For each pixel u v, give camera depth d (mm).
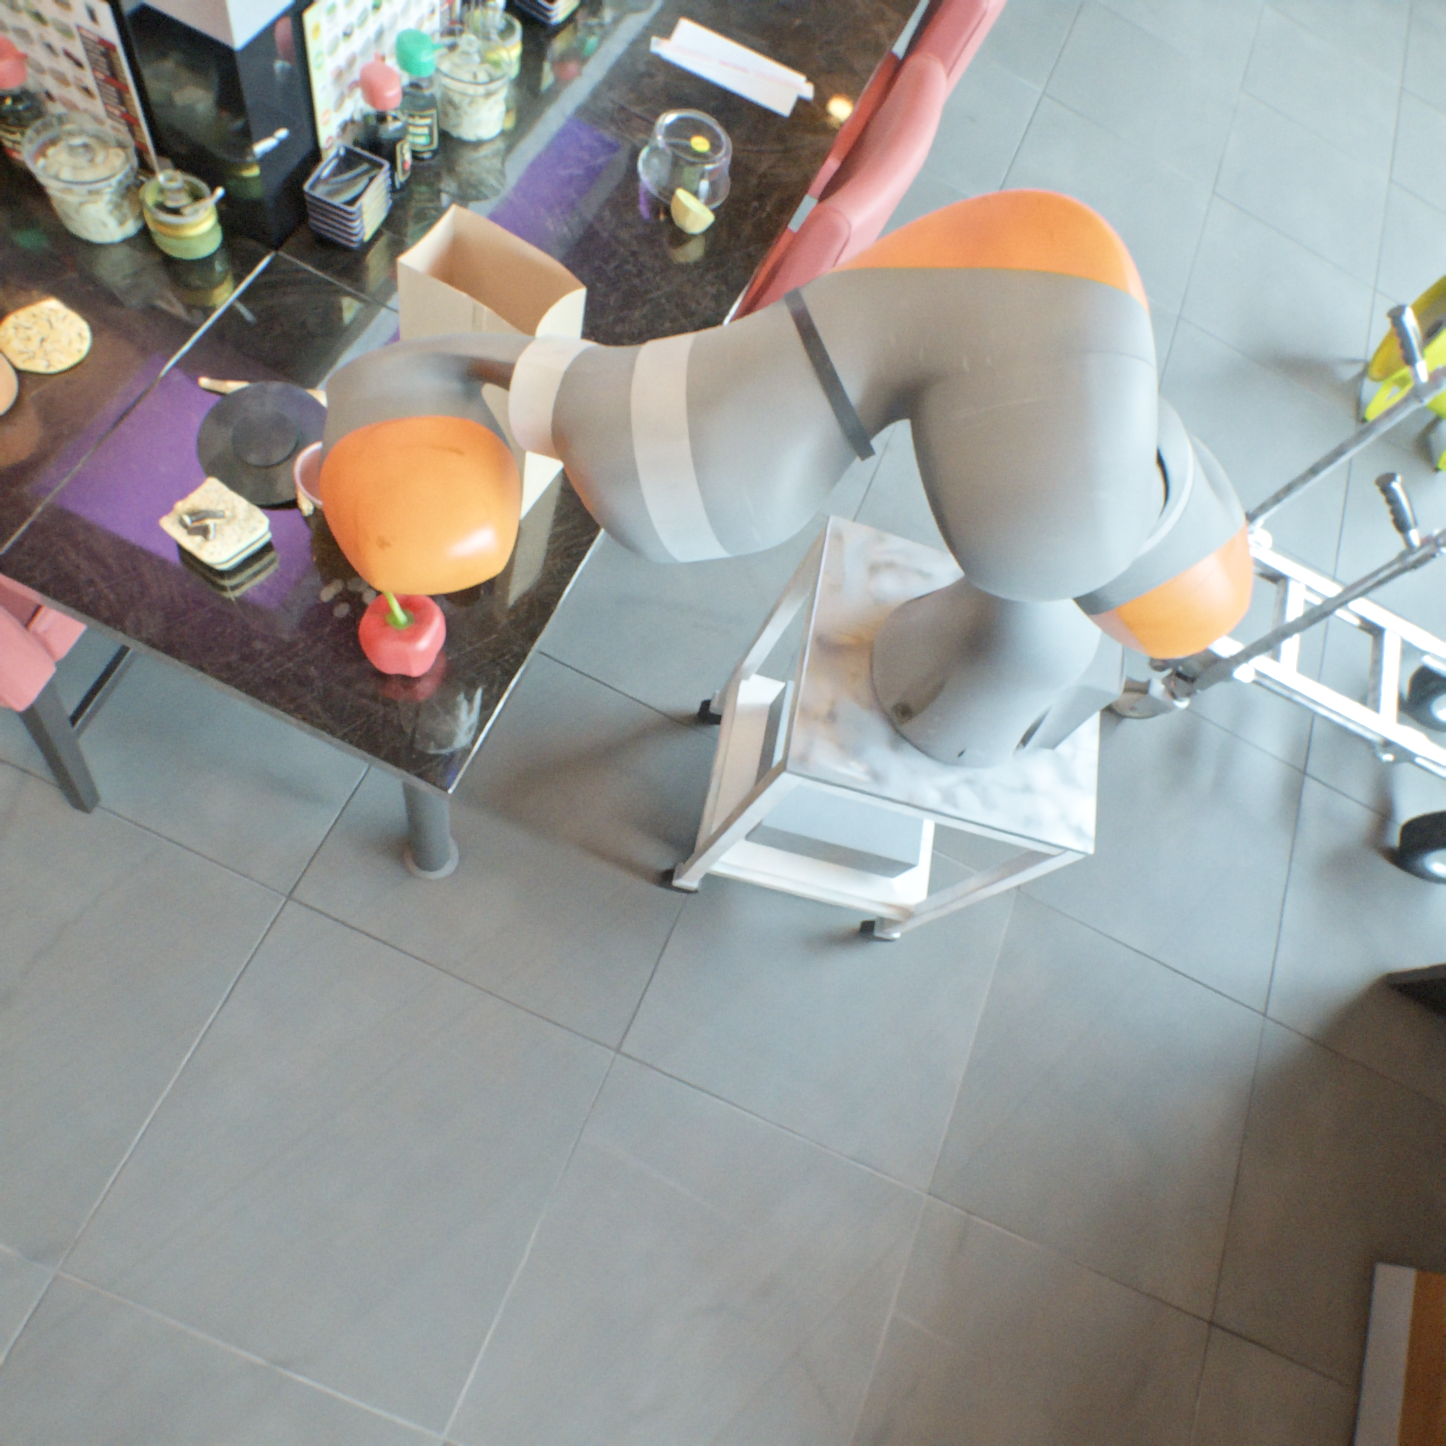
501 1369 1456
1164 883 2039
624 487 565
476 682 1042
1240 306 2763
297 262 1163
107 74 1020
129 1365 1345
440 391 619
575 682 1858
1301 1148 1913
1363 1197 1912
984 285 500
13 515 978
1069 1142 1798
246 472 1045
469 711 1029
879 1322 1611
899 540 1292
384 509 592
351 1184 1488
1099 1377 1669
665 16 1477
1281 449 2597
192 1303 1387
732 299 1313
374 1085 1542
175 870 1573
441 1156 1532
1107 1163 1802
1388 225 3114
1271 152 3079
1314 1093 1962
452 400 622
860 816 1555
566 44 1402
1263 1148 1893
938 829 1947
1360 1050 2025
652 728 1865
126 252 1109
